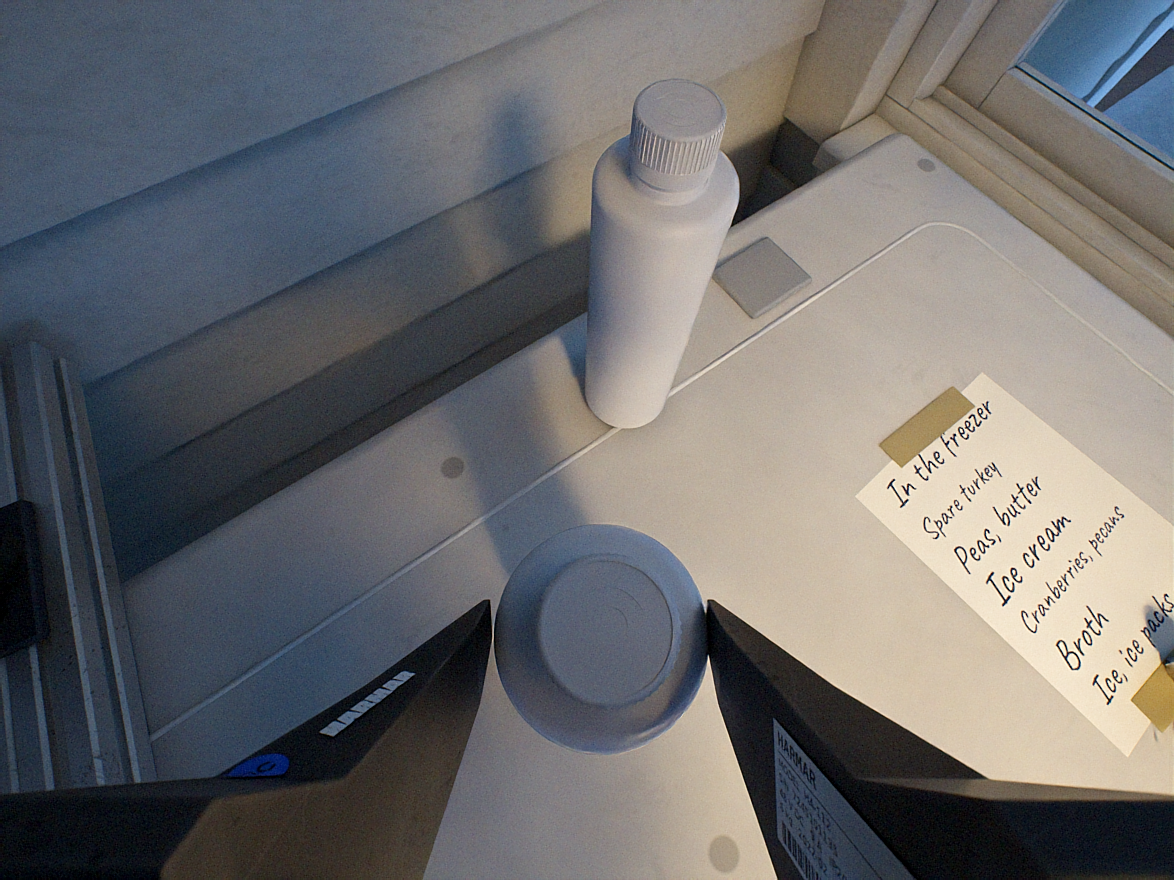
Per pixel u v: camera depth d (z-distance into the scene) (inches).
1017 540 11.33
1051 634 10.60
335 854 2.43
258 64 10.53
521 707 4.31
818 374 12.82
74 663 8.82
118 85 9.56
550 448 11.86
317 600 10.45
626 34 15.41
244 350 15.89
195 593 10.44
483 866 8.88
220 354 15.52
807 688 3.23
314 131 12.37
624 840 9.08
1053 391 12.83
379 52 11.63
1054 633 10.61
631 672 3.59
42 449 10.25
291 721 9.63
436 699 3.45
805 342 13.17
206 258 12.97
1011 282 14.11
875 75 19.69
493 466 11.65
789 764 3.07
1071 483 11.88
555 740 4.25
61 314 11.99
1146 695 10.21
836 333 13.30
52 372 11.31
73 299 11.92
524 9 12.80
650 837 9.11
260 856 1.97
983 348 13.26
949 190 15.37
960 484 11.80
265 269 14.05
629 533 4.87
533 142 16.18
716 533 11.22
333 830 2.41
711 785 9.44
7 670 8.77
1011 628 10.62
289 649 10.08
